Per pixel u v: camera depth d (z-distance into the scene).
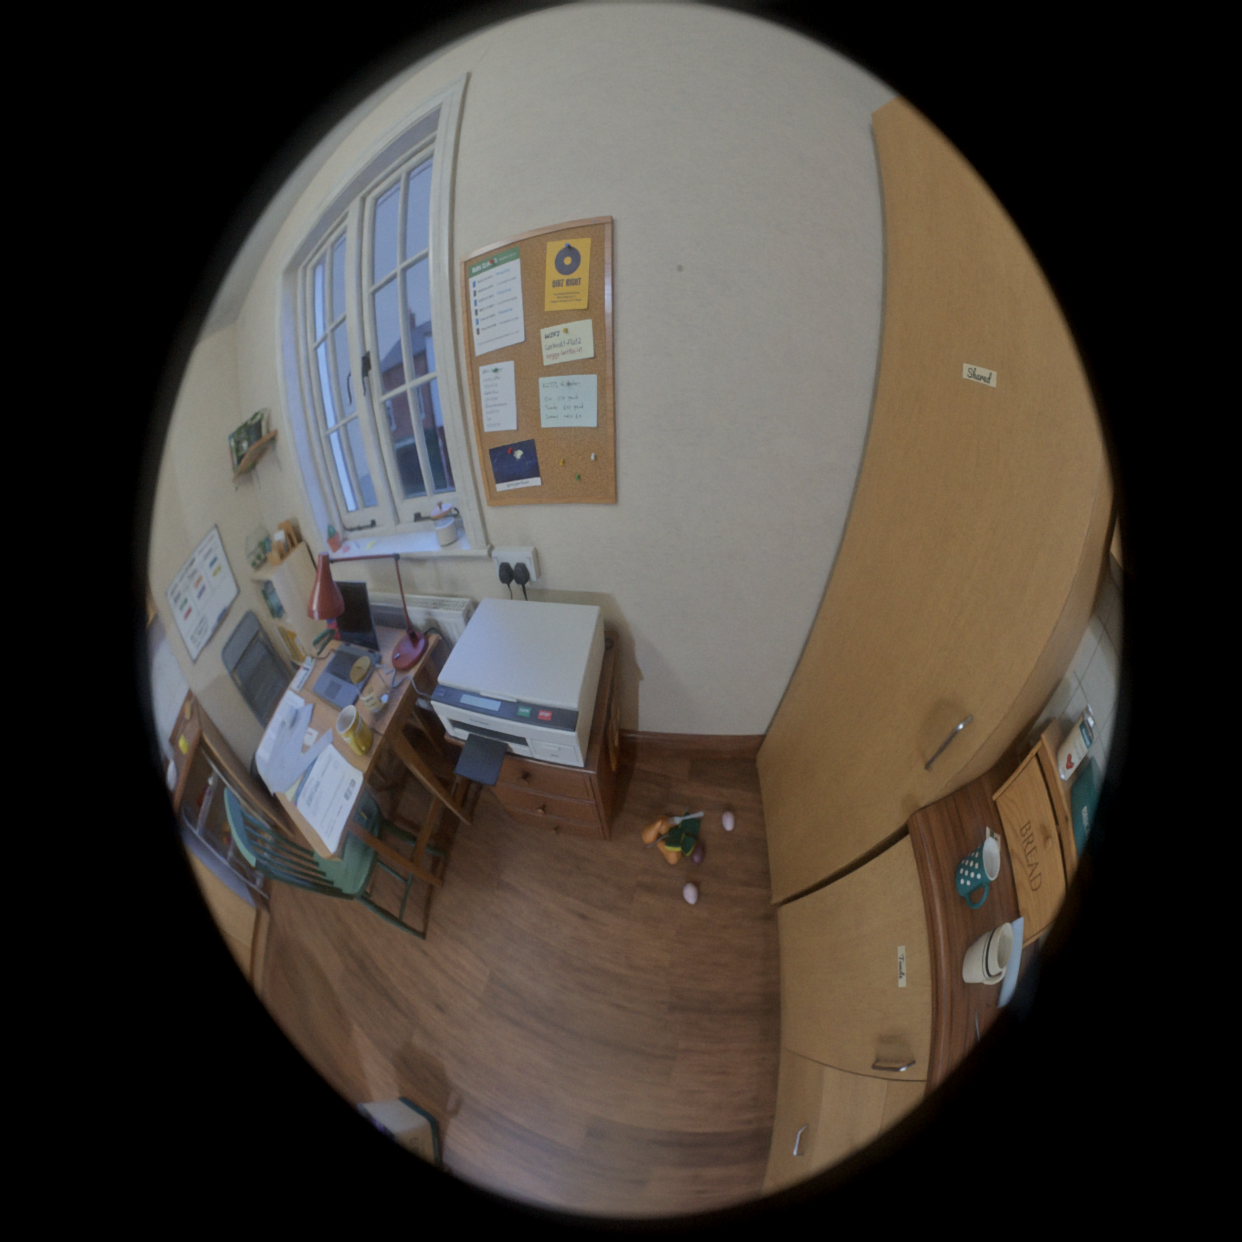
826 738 0.728
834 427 0.585
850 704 0.631
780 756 1.032
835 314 0.437
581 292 0.487
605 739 0.857
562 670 0.659
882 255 0.301
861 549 0.614
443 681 0.621
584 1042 0.530
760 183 0.299
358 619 0.755
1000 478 0.178
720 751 1.332
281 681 1.004
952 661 0.307
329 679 0.678
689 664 1.059
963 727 0.260
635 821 1.180
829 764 0.690
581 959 0.771
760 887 0.939
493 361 0.570
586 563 0.876
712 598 0.900
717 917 0.878
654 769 1.354
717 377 0.578
